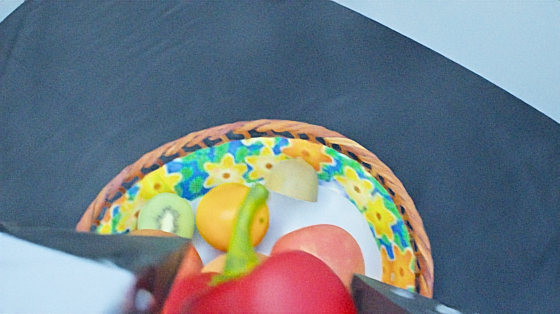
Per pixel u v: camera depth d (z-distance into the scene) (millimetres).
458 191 376
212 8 480
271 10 481
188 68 434
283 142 327
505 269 340
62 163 376
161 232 252
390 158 390
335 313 101
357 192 340
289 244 263
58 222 347
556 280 335
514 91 430
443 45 444
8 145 383
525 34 359
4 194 357
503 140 406
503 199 373
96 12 475
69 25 464
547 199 374
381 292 98
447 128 410
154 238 104
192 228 317
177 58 440
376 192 316
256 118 406
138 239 96
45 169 372
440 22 419
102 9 478
